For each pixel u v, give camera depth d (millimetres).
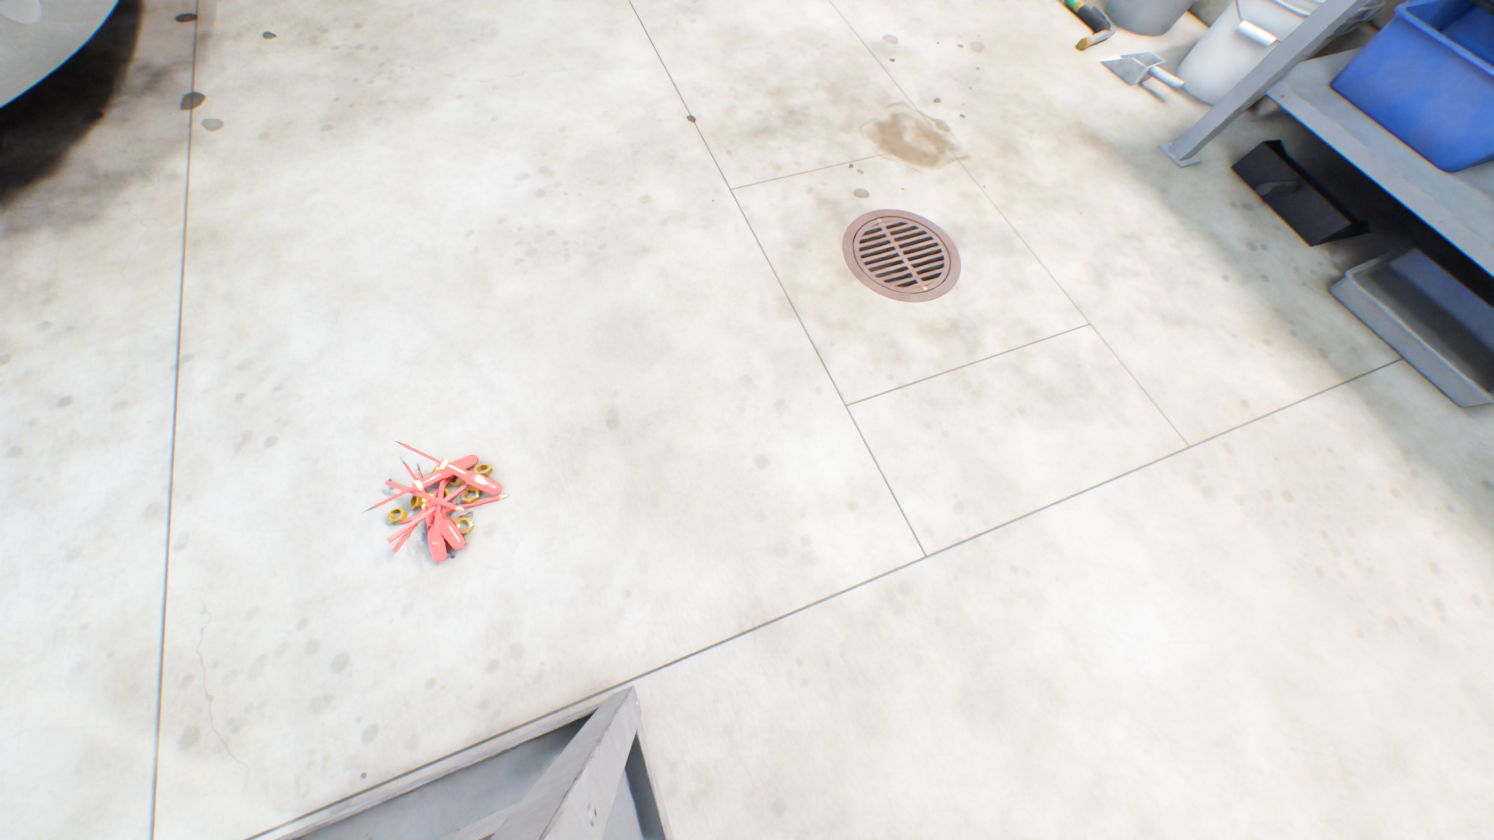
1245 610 792
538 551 770
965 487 853
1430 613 807
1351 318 1061
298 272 961
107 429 813
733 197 1111
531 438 847
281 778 637
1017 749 695
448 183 1079
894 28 1422
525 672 701
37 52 828
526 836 186
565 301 968
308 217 1019
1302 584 815
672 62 1300
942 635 752
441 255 997
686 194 1105
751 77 1292
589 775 261
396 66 1232
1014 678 733
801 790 662
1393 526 867
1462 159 939
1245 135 1305
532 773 546
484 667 701
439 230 1024
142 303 914
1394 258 1118
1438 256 1155
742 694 705
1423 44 934
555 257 1011
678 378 911
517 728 676
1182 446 909
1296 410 956
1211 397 957
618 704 465
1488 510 890
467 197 1065
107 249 959
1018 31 1451
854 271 1040
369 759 650
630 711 490
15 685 662
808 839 641
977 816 661
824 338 965
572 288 981
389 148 1113
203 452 806
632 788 545
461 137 1140
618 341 936
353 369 882
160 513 763
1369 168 991
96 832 605
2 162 1035
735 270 1023
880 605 765
